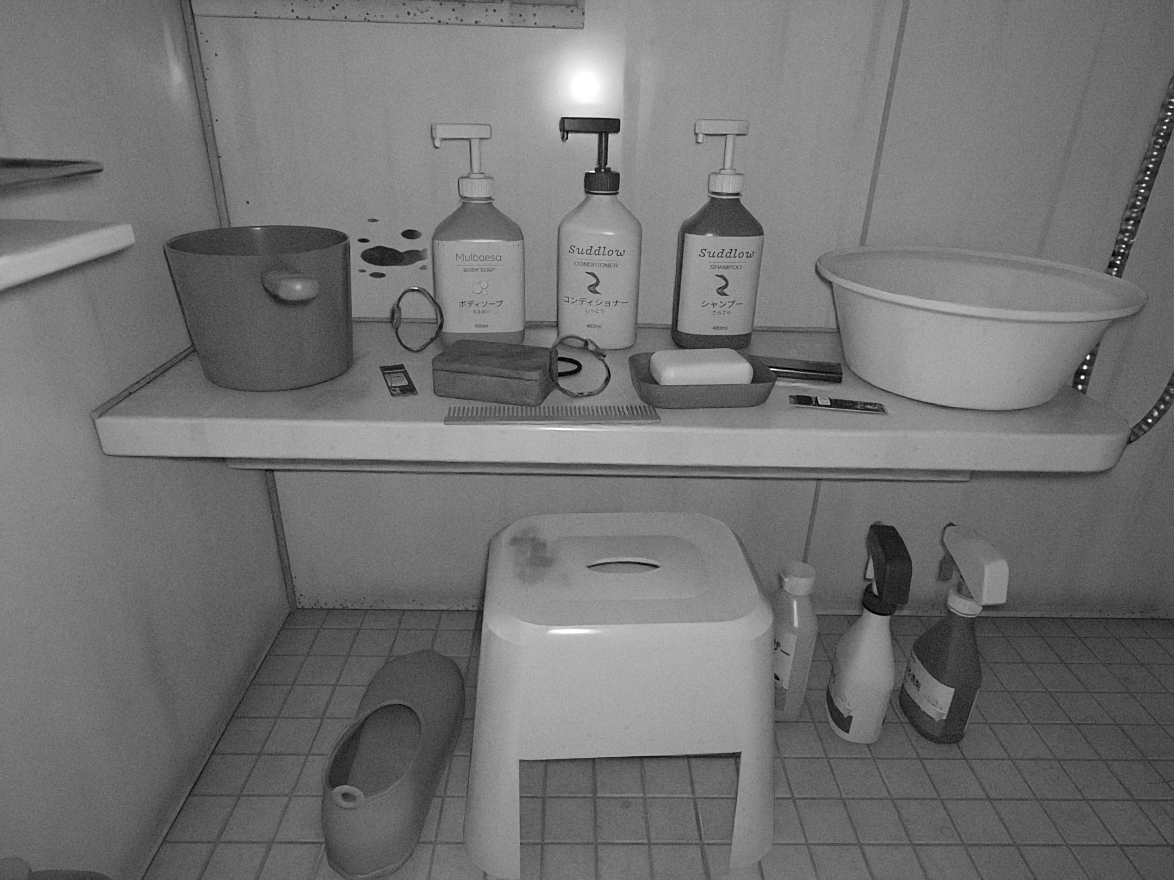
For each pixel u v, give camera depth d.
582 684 0.591
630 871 0.662
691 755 0.782
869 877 0.663
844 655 0.790
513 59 0.711
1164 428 0.892
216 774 0.743
